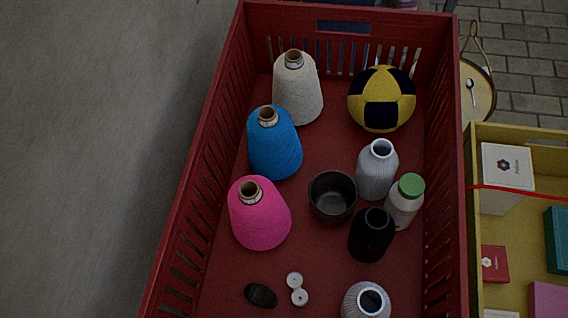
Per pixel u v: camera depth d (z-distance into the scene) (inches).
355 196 26.42
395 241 28.00
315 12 28.58
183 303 23.98
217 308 26.57
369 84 28.48
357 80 29.50
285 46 32.21
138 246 25.18
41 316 16.96
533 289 34.92
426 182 29.12
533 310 34.21
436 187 25.74
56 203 17.19
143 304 19.17
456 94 23.89
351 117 33.09
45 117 15.97
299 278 26.41
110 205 21.48
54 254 17.40
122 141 21.85
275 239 26.59
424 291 25.58
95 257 20.51
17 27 14.09
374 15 27.95
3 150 14.12
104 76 19.57
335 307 26.17
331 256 27.77
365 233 23.42
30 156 15.44
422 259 27.23
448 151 23.82
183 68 28.31
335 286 26.80
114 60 20.26
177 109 28.10
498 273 35.57
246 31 30.71
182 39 27.57
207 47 32.08
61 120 16.93
